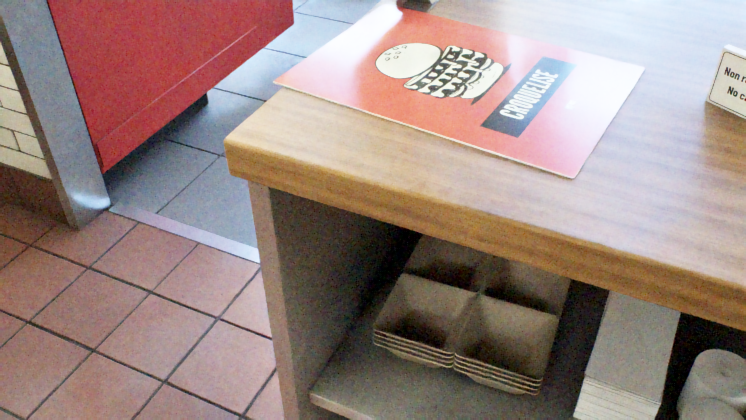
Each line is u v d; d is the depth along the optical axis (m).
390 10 0.802
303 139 0.607
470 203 0.539
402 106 0.644
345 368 0.927
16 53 1.566
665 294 0.500
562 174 0.563
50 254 1.837
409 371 0.922
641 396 0.798
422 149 0.594
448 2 0.822
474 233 0.545
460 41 0.742
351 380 0.912
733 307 0.481
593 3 0.817
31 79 1.621
